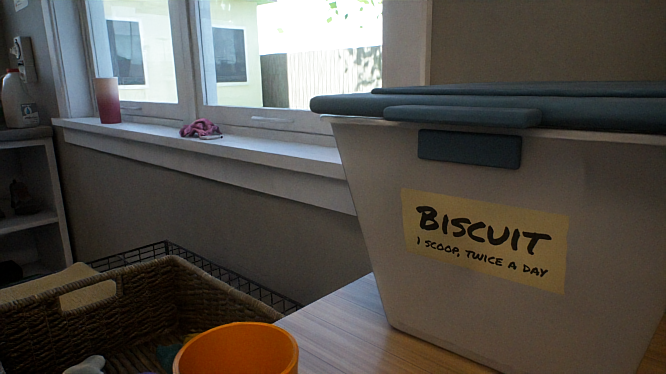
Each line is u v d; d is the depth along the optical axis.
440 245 0.298
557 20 0.540
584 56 0.528
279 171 0.939
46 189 2.145
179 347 0.730
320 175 0.856
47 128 1.945
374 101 0.284
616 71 0.509
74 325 0.704
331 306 0.405
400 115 0.245
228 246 1.165
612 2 0.499
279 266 1.027
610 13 0.502
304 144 0.996
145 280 0.777
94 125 1.536
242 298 0.646
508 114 0.207
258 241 1.066
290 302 1.024
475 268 0.287
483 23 0.602
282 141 1.049
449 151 0.254
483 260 0.280
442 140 0.256
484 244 0.276
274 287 1.056
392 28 0.686
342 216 0.855
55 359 0.692
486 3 0.594
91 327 0.721
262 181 0.986
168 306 0.814
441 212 0.288
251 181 1.015
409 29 0.661
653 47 0.482
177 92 1.378
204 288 0.730
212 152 1.048
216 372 0.292
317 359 0.330
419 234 0.307
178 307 0.812
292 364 0.252
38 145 2.095
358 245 0.841
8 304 0.639
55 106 1.936
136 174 1.481
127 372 0.708
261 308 0.614
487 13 0.596
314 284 0.952
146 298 0.783
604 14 0.506
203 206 1.215
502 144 0.233
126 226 1.630
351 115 0.304
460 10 0.620
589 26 0.519
